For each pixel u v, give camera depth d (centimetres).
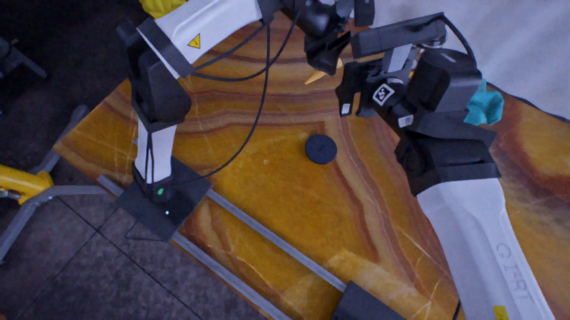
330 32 45.9
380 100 37.2
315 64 53.1
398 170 75.2
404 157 30.9
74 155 75.9
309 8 43.4
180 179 70.9
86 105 168.9
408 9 82.3
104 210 145.4
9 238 131.0
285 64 88.1
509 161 76.6
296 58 89.1
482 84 82.6
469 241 23.8
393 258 66.8
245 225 69.4
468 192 25.2
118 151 76.4
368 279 65.1
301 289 64.1
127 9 198.8
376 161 76.1
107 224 142.7
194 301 130.1
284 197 72.1
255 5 36.0
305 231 69.0
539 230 69.7
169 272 134.6
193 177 71.1
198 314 128.1
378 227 69.5
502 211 24.5
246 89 84.4
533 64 74.4
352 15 95.1
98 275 133.8
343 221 70.0
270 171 74.7
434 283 64.9
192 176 71.2
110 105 81.8
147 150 43.1
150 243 139.5
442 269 66.0
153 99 35.1
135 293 131.1
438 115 28.3
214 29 35.4
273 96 83.6
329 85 85.3
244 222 69.6
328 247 67.6
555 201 72.5
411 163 29.8
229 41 91.4
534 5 63.7
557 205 72.1
